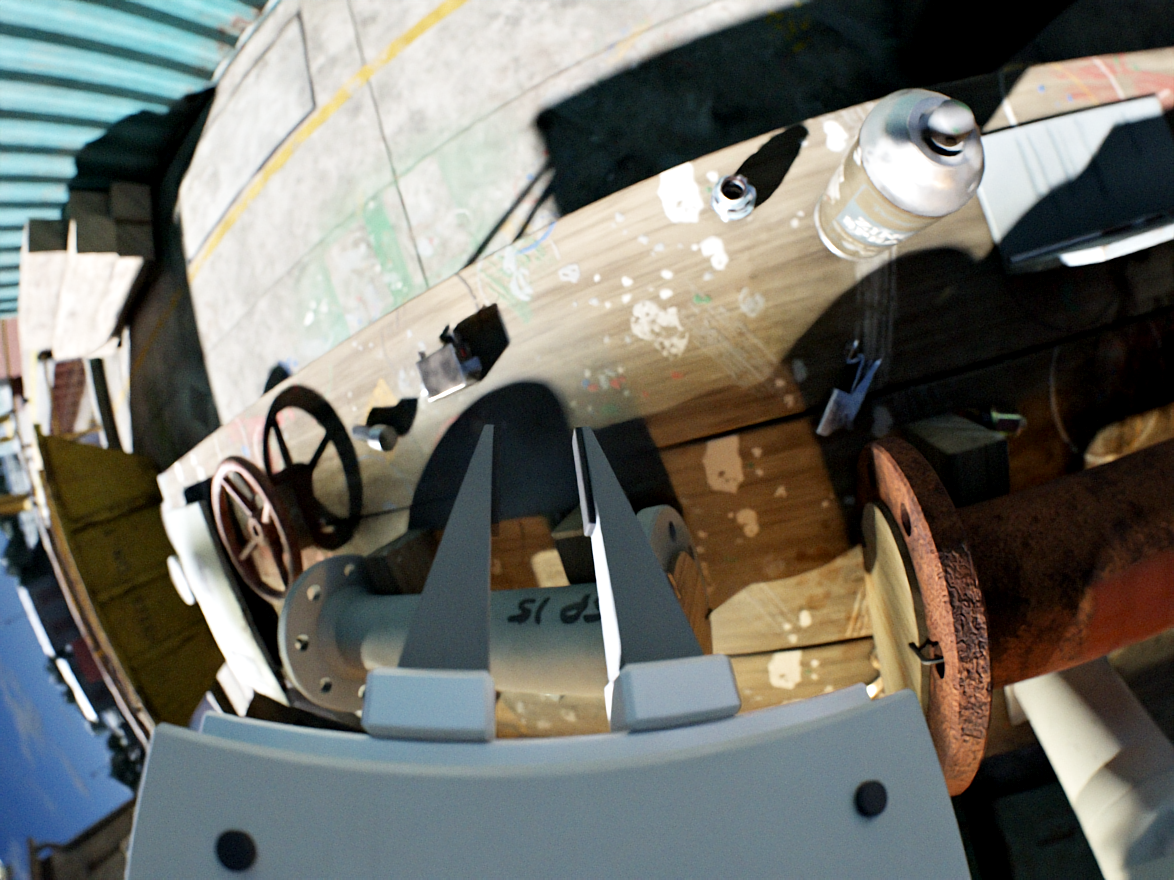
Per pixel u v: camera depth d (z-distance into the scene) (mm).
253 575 637
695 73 865
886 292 270
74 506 2111
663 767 52
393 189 1310
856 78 707
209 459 763
